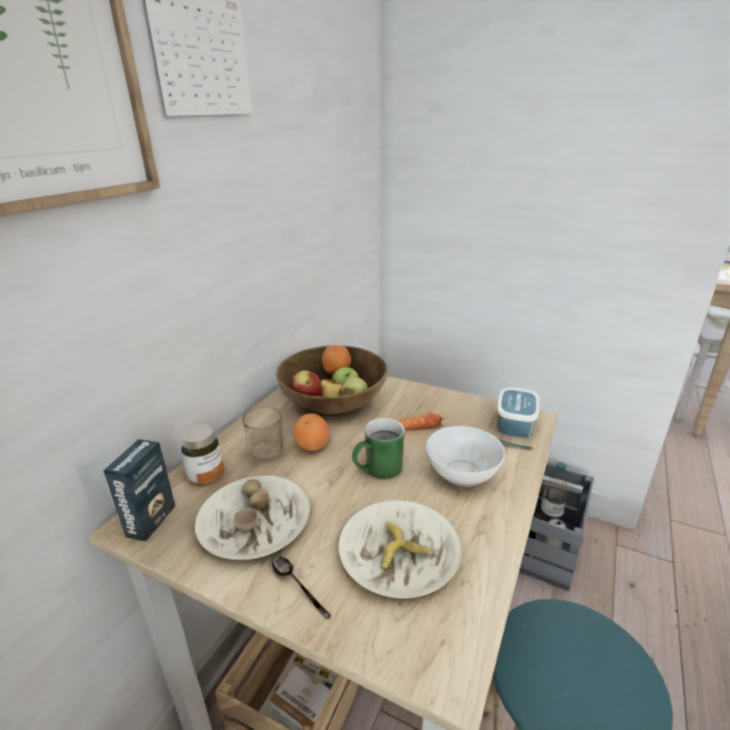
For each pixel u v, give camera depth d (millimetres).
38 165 684
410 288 1811
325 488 944
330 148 1355
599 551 1720
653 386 1567
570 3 1260
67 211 738
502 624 690
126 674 1041
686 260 1382
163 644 983
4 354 698
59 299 753
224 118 984
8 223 670
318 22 1198
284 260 1263
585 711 858
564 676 910
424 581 744
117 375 874
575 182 1424
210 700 1306
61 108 696
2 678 792
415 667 639
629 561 1680
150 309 911
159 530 857
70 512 843
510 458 1016
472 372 1843
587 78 1309
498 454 950
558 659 938
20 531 770
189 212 950
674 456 2176
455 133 1515
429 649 660
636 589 1583
